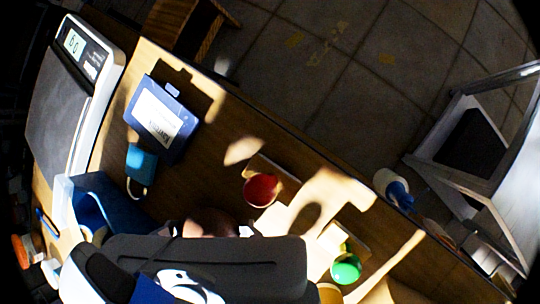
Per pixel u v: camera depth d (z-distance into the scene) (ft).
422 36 3.267
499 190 1.125
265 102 3.924
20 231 6.102
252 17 3.843
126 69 1.057
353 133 3.676
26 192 5.239
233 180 0.975
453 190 2.937
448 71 3.223
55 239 1.397
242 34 3.905
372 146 3.629
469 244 3.323
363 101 3.601
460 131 2.626
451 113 2.864
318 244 0.925
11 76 4.008
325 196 0.905
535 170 1.023
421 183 3.493
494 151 2.449
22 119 3.980
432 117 3.369
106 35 1.083
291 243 0.691
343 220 0.897
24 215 5.218
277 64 3.830
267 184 0.703
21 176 5.256
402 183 1.474
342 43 3.582
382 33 3.421
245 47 3.914
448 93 3.263
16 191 5.143
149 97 0.967
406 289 0.811
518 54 2.746
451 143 2.692
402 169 3.551
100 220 1.101
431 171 2.278
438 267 0.821
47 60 1.026
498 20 2.785
